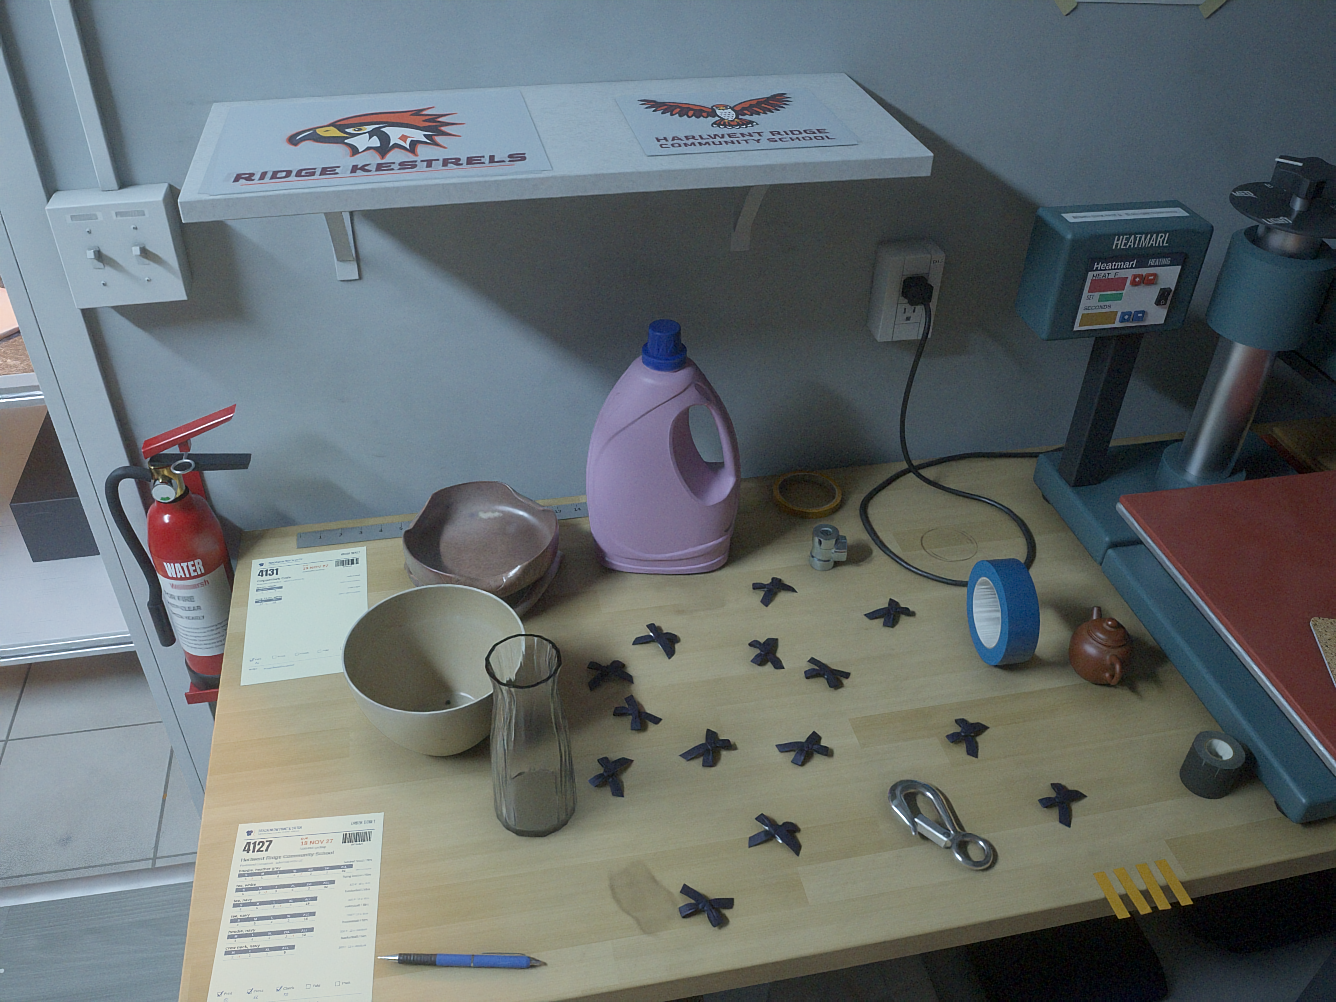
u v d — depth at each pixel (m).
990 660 1.249
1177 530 1.216
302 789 1.114
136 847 1.976
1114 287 1.238
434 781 1.126
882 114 1.135
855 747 1.171
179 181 1.176
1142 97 1.340
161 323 1.267
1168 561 1.190
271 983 0.949
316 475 1.432
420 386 1.384
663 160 1.019
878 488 1.522
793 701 1.221
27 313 1.215
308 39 1.118
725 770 1.145
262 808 1.094
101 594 2.159
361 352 1.340
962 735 1.175
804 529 1.459
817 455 1.576
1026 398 1.589
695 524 1.333
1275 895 1.583
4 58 1.059
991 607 1.293
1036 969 1.564
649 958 0.978
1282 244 1.207
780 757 1.159
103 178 1.144
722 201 1.316
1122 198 1.420
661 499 1.309
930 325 1.338
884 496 1.518
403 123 1.084
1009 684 1.246
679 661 1.266
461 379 1.390
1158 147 1.386
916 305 1.370
